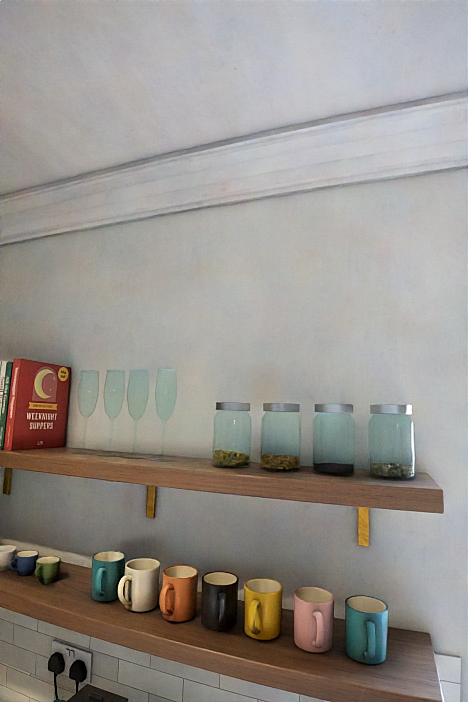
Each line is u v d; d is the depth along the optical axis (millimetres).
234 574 876
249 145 1052
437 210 943
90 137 1062
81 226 1330
